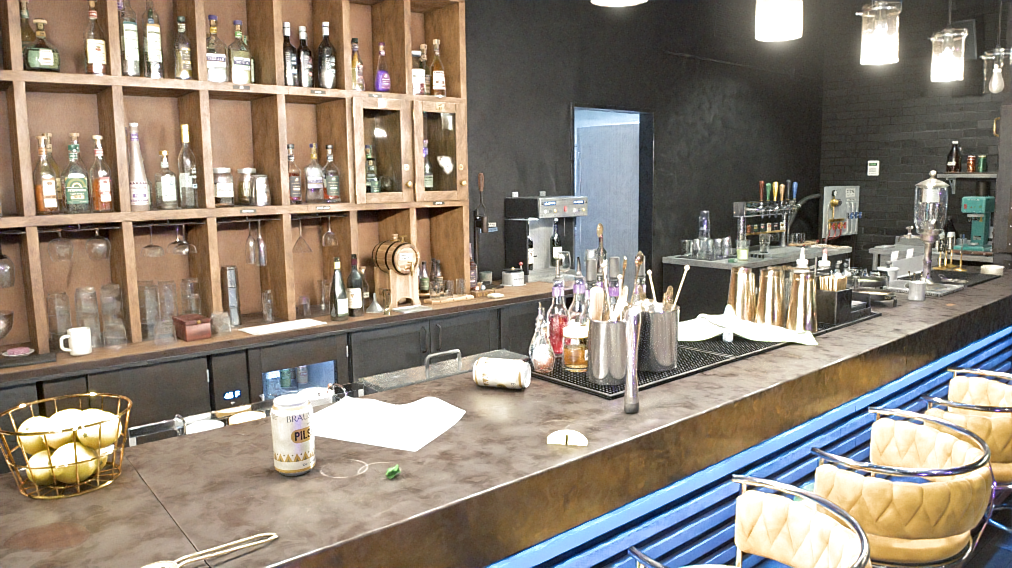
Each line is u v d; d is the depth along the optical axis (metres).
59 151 2.953
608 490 1.272
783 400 1.645
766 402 1.595
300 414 1.134
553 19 4.705
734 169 6.210
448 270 4.092
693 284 5.445
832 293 2.186
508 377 1.586
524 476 1.141
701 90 5.800
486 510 1.091
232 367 3.005
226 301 3.210
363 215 3.911
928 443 1.647
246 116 3.448
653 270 5.610
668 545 1.711
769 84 6.442
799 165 6.921
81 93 2.974
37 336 2.687
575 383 1.629
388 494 1.079
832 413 2.209
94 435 1.075
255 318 3.416
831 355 1.871
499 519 1.110
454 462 1.201
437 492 1.085
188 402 2.889
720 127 6.017
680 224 5.793
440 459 1.214
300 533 0.958
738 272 2.257
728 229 6.240
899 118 6.543
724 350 1.911
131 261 2.880
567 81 4.840
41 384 2.577
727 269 5.201
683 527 1.762
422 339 3.598
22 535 0.942
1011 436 1.722
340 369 3.320
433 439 1.309
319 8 3.536
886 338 2.053
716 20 5.839
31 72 2.583
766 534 1.335
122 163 2.821
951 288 2.851
